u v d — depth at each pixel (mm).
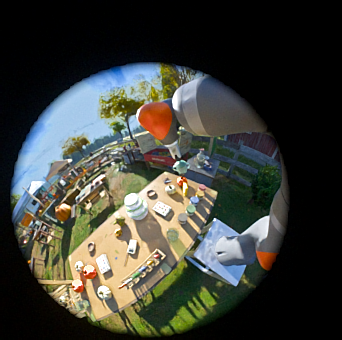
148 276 365
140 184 2219
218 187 1528
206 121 76
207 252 392
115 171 3404
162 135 241
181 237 495
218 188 1516
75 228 1664
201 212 574
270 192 415
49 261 920
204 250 408
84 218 1839
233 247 247
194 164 932
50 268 768
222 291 375
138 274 304
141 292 293
